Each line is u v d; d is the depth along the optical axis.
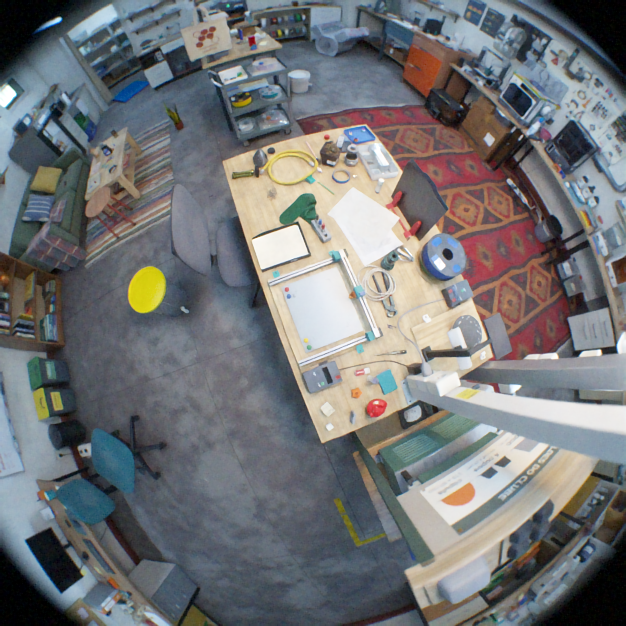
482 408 0.465
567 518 0.789
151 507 1.459
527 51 0.761
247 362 1.712
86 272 1.853
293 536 1.451
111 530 1.261
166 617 0.589
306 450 1.599
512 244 1.888
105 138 2.254
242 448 1.598
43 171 1.354
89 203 1.480
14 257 1.214
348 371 0.972
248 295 1.799
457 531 0.311
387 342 0.992
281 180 1.133
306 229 1.081
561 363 0.522
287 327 0.992
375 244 1.064
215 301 1.791
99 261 1.870
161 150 2.101
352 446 1.602
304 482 1.551
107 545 1.062
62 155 1.514
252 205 1.107
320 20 2.157
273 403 1.661
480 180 2.020
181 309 1.702
